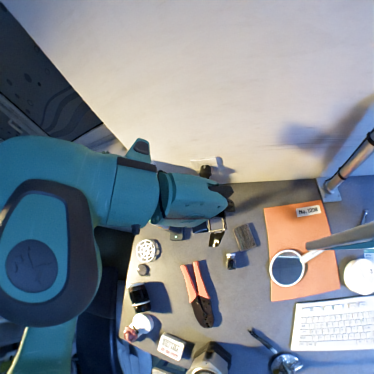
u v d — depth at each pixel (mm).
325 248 107
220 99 235
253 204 441
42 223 55
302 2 58
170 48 156
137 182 129
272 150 329
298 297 236
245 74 179
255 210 428
